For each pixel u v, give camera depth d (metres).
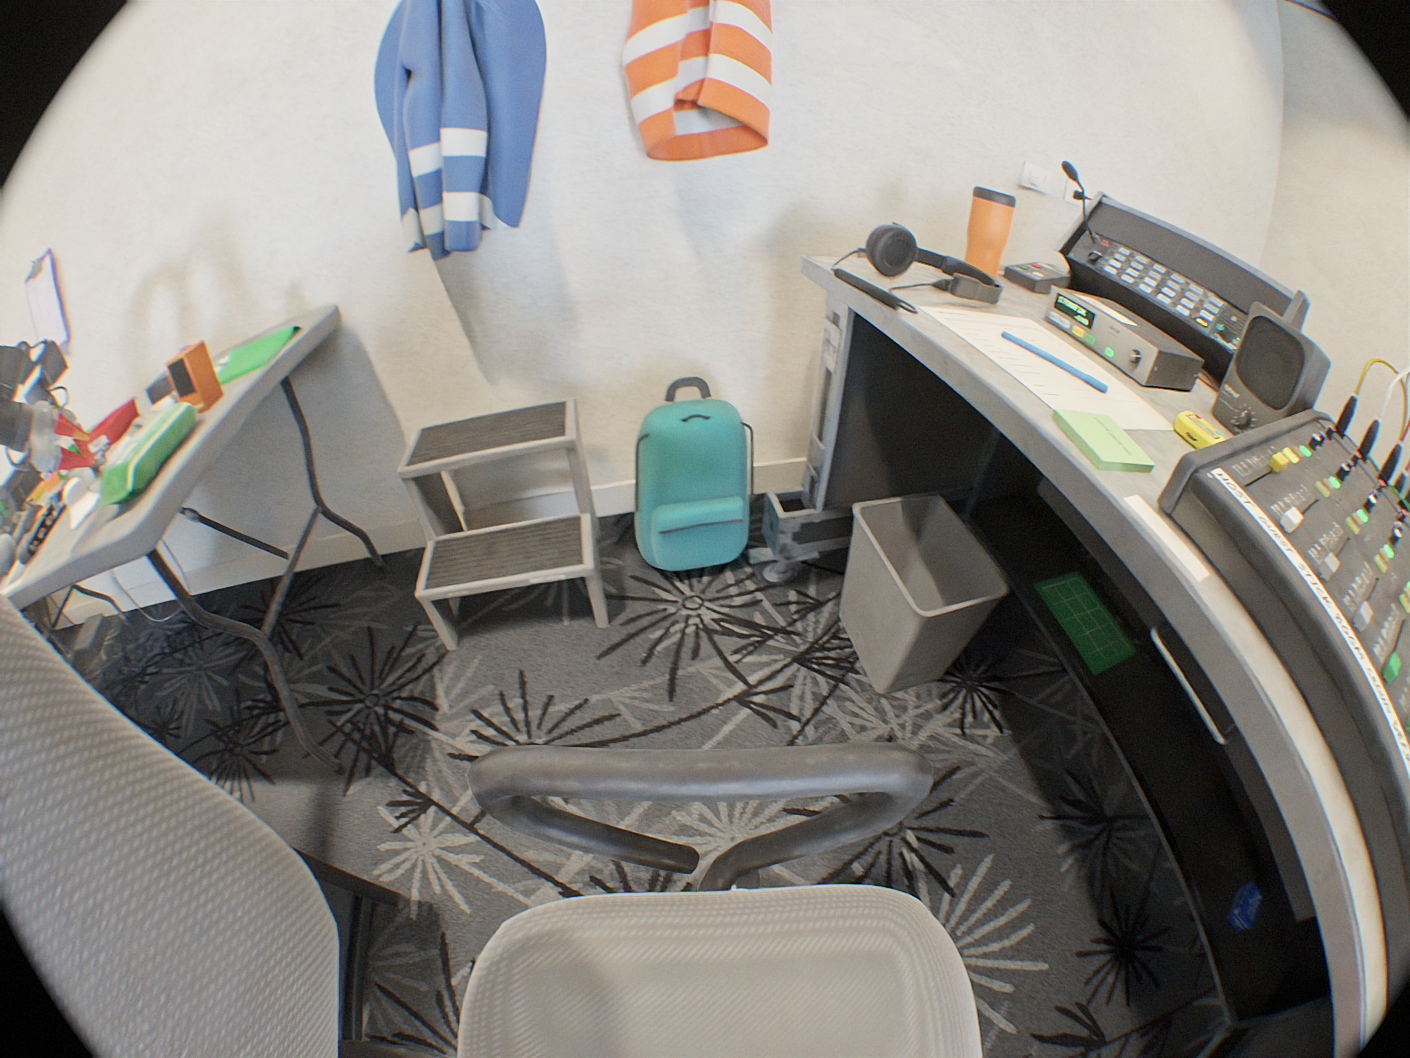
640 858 0.367
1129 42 0.560
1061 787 0.831
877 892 0.341
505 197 0.733
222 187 0.475
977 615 0.848
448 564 0.983
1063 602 1.011
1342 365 0.853
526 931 0.299
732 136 0.769
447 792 0.821
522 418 1.025
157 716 0.757
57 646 0.741
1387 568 0.145
